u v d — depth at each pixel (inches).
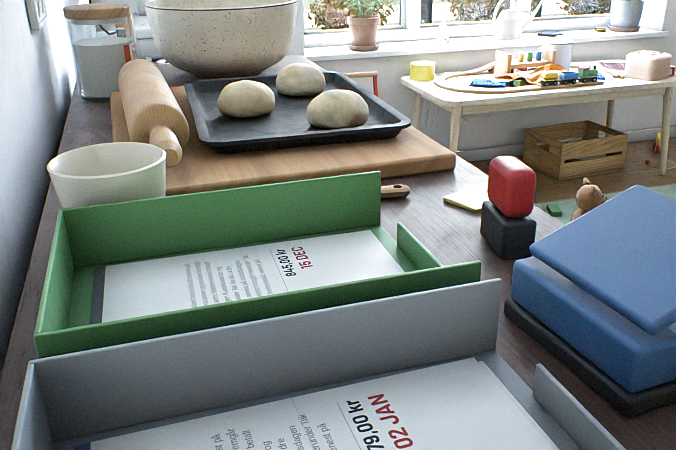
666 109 112.60
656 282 13.53
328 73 38.32
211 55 40.88
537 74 108.02
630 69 109.66
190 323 13.50
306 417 12.95
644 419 13.15
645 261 14.13
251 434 12.53
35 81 31.39
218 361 12.99
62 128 39.42
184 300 17.24
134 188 19.43
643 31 128.50
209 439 12.43
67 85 45.85
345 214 21.09
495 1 222.57
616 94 108.74
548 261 15.33
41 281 18.75
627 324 13.40
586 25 132.05
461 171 26.69
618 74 110.73
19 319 16.91
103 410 12.63
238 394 13.43
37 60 33.04
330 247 19.99
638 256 14.33
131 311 16.78
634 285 13.67
